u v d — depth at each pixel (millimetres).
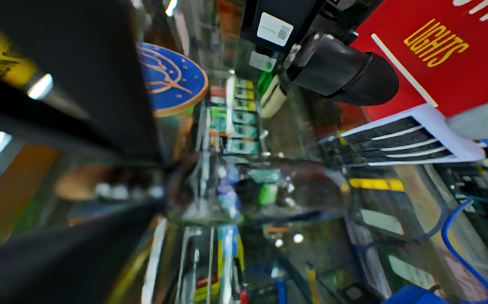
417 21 107
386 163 95
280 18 110
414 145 73
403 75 117
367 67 89
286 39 126
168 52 80
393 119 76
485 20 80
